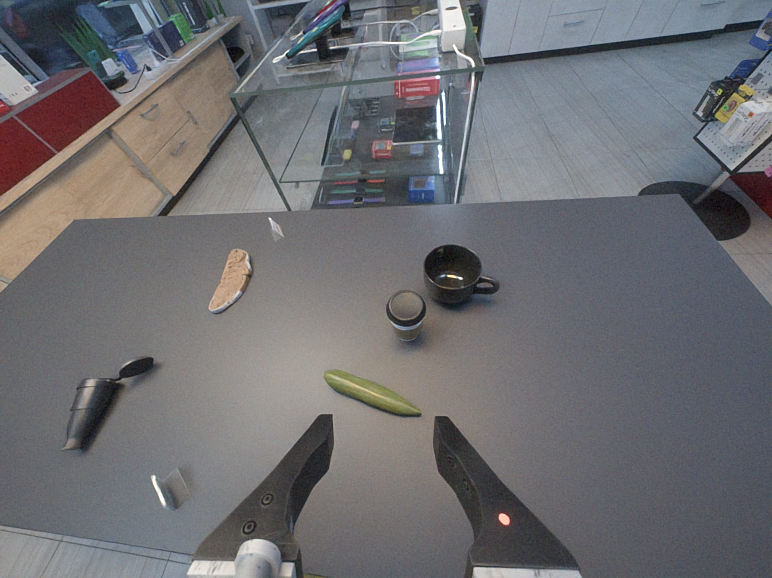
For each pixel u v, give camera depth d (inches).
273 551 3.95
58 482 17.62
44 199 52.74
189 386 20.14
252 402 18.91
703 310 18.63
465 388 17.71
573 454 15.13
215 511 15.70
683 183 60.49
